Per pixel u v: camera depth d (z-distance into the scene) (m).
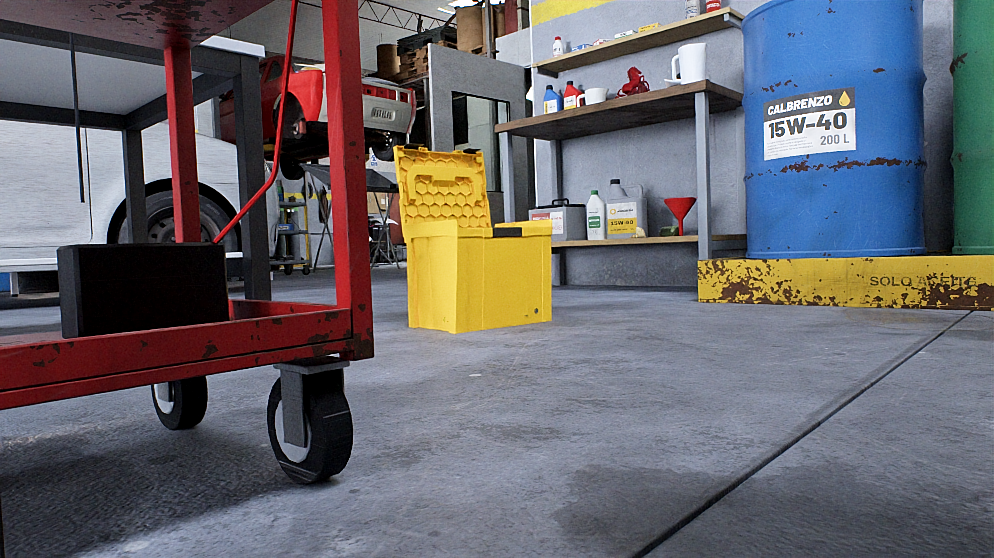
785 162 2.183
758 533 0.481
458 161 2.061
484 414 0.857
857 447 0.667
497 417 0.840
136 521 0.547
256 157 1.508
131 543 0.504
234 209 3.840
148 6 0.704
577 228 3.272
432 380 1.096
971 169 1.921
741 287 2.210
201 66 1.416
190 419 0.822
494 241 1.758
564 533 0.493
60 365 0.428
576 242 3.055
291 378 0.602
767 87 2.219
